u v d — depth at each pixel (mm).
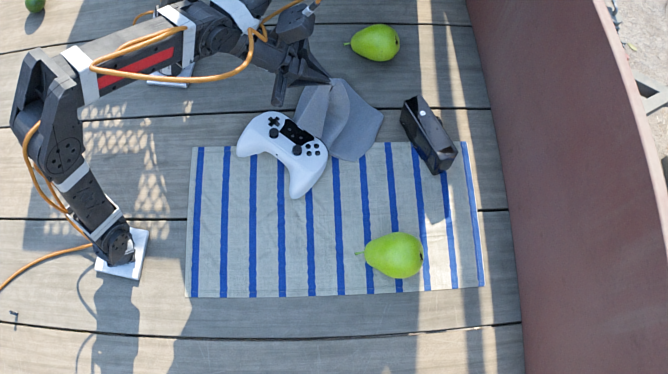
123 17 1012
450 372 753
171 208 851
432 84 952
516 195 818
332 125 870
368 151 895
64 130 457
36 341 750
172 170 877
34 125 459
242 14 628
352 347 769
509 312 790
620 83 483
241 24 629
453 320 786
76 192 563
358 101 931
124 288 795
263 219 845
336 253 825
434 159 831
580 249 591
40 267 802
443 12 1023
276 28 656
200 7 598
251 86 943
